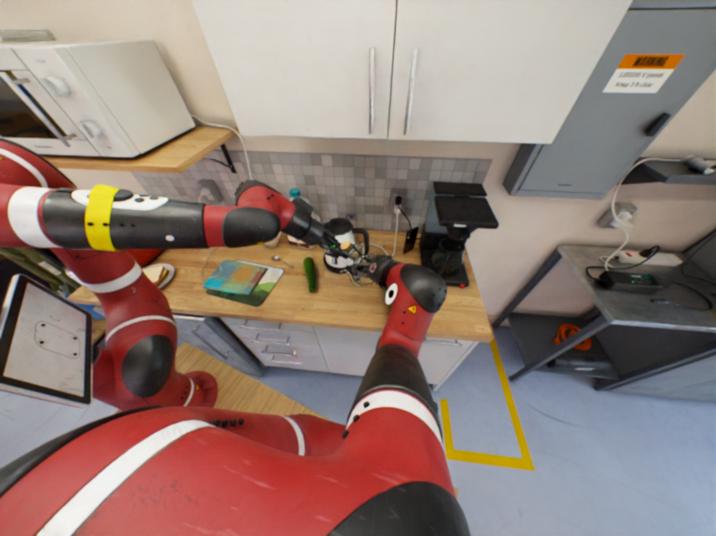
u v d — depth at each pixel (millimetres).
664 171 803
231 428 212
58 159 742
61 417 1453
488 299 1666
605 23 450
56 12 762
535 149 822
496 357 1692
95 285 544
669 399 1497
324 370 1466
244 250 1178
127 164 711
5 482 89
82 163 722
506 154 937
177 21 747
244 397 780
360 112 607
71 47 557
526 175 922
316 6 475
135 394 534
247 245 448
